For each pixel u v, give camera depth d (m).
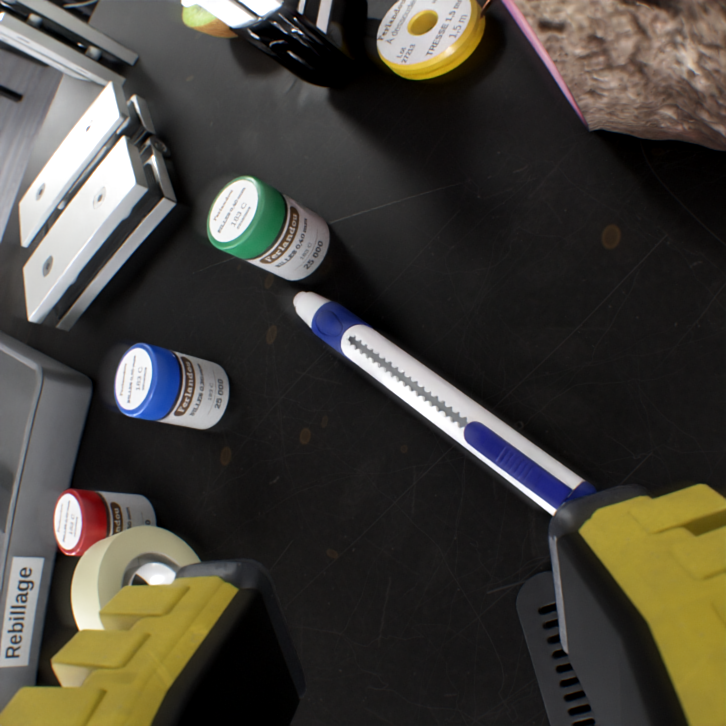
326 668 0.204
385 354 0.199
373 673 0.194
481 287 0.199
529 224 0.193
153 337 0.289
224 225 0.213
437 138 0.219
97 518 0.236
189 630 0.064
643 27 0.111
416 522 0.196
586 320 0.178
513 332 0.190
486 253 0.200
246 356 0.251
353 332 0.207
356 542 0.207
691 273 0.162
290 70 0.242
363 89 0.245
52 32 0.365
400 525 0.199
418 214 0.218
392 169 0.228
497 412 0.188
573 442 0.173
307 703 0.205
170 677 0.056
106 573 0.201
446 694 0.178
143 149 0.302
